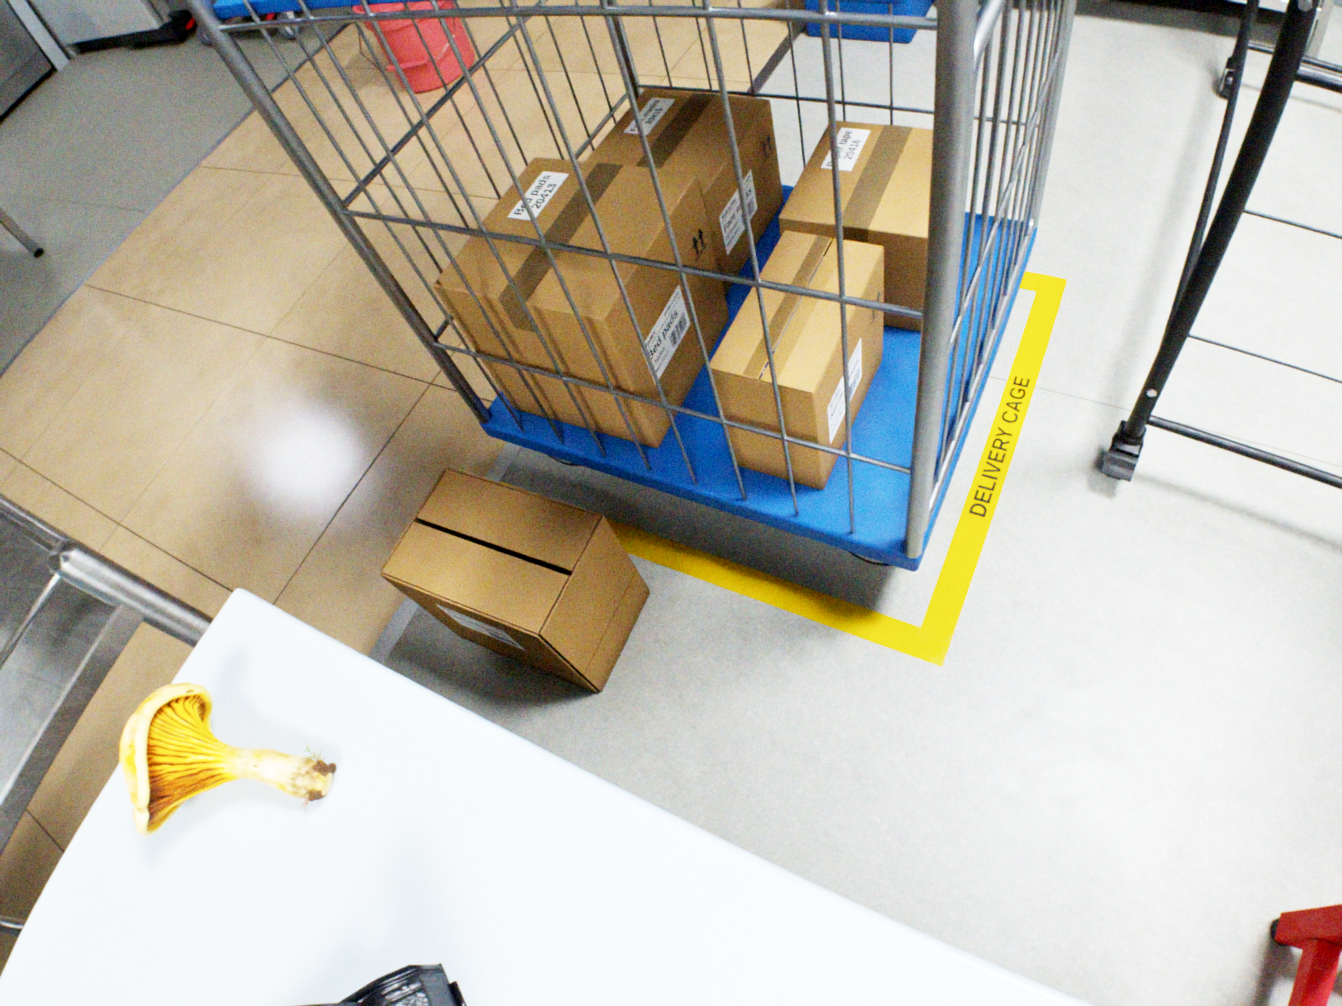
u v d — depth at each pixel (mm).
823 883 1026
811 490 1128
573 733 1210
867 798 1071
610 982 263
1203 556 1136
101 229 2498
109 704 1431
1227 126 1300
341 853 307
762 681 1188
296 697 350
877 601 1215
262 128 2571
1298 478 1162
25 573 436
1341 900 863
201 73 3047
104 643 399
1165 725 1030
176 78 3105
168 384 1913
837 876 1027
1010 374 1379
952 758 1073
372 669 349
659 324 1112
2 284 2515
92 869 325
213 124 2708
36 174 3002
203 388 1867
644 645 1261
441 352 1181
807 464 1079
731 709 1176
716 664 1218
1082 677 1089
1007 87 1808
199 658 373
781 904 265
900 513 1079
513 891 286
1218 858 930
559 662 1112
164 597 429
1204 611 1095
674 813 1115
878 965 249
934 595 1200
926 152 1160
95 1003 291
